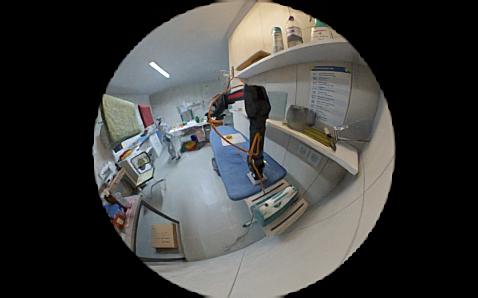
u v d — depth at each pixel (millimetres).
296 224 360
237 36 502
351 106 155
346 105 175
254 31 317
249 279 53
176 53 673
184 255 409
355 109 143
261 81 601
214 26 353
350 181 143
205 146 2647
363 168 95
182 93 2893
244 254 310
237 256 314
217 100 470
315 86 271
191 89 3003
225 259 310
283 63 315
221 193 1306
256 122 296
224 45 872
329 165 325
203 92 3349
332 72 158
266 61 324
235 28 424
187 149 2552
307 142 252
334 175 300
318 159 383
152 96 2146
